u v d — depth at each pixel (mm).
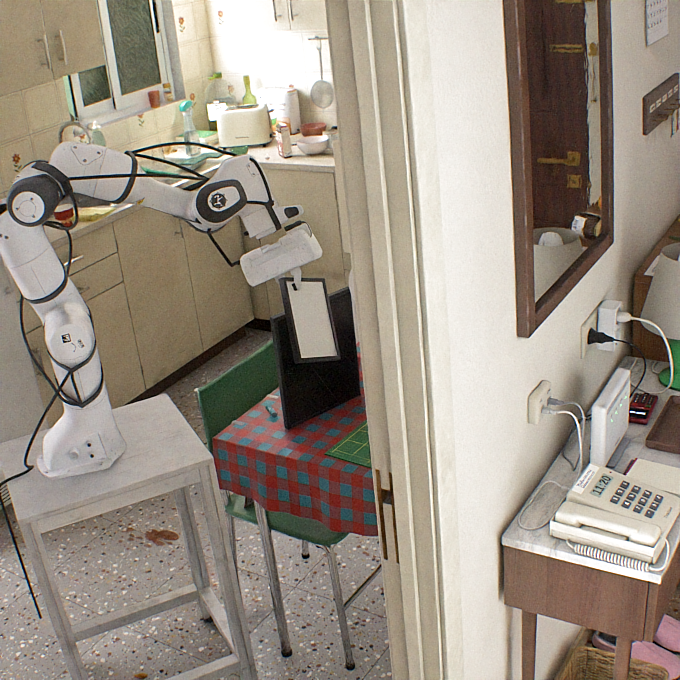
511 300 1647
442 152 1337
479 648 1791
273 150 4395
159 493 2142
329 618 2746
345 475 2098
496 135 1494
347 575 2924
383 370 1405
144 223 3872
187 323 4202
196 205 1988
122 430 2331
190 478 2165
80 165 1899
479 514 1669
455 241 1415
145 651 2680
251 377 2577
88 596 2938
